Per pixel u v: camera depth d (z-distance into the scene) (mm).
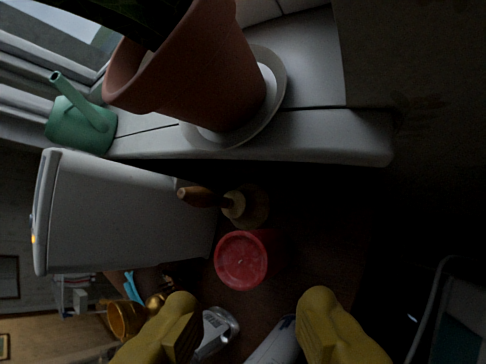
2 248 1041
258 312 278
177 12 89
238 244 208
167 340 60
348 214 224
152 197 238
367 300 620
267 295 275
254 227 306
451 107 63
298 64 141
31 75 309
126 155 314
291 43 147
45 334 1678
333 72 120
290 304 249
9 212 1093
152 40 110
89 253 182
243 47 104
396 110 92
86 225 178
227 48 92
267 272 178
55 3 64
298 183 279
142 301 475
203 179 403
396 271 633
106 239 197
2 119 566
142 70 78
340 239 225
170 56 75
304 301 75
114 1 70
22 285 1150
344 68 80
